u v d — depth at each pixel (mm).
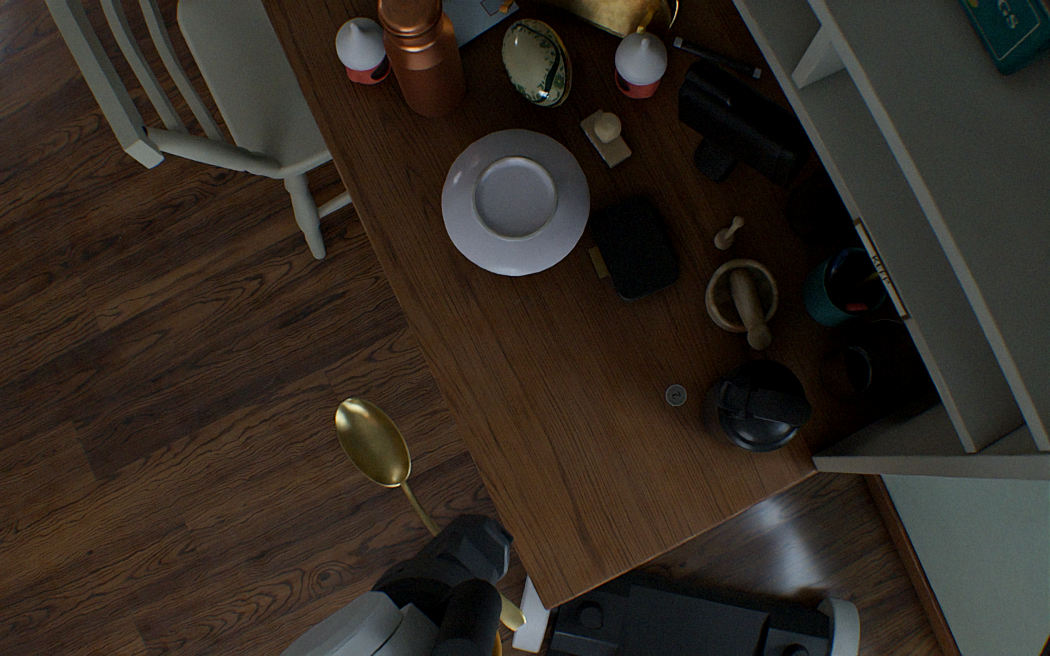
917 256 739
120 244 2056
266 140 1600
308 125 1601
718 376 1230
